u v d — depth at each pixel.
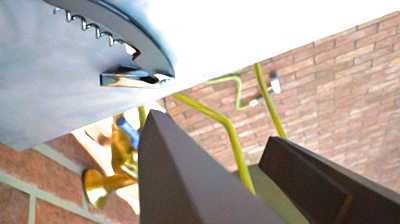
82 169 0.539
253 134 2.215
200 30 0.245
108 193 0.550
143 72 0.264
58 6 0.194
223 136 2.154
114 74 0.259
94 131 0.620
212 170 0.050
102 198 0.536
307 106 2.078
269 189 0.670
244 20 0.246
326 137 2.493
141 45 0.230
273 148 0.097
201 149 0.060
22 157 0.415
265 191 0.670
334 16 0.262
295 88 1.895
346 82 1.956
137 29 0.219
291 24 0.259
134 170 0.503
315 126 2.314
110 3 0.210
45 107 0.275
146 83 0.257
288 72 1.766
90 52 0.239
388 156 3.104
